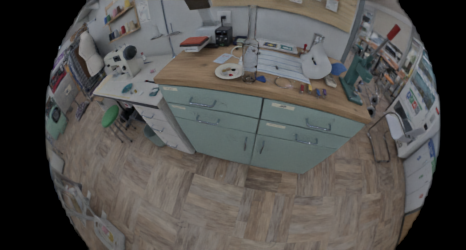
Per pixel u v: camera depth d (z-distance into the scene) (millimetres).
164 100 633
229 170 1136
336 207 884
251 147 803
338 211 855
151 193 945
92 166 938
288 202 967
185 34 764
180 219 849
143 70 794
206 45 630
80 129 1254
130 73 713
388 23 1036
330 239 695
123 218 709
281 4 491
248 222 876
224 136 765
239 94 473
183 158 1179
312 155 727
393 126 916
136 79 729
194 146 1042
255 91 440
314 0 406
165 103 647
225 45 625
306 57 491
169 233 751
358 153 1199
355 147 1248
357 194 918
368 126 1438
